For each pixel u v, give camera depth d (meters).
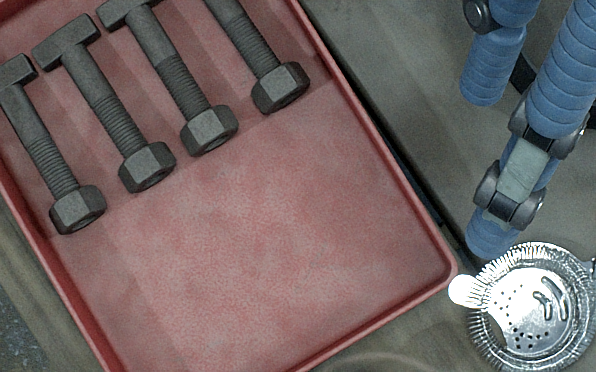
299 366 0.781
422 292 0.777
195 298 0.810
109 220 0.816
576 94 0.305
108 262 0.814
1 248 0.824
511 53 0.404
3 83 0.804
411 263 0.804
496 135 0.810
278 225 0.810
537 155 0.337
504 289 0.803
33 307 0.821
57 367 0.818
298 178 0.810
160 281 0.812
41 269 0.822
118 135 0.795
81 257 0.815
